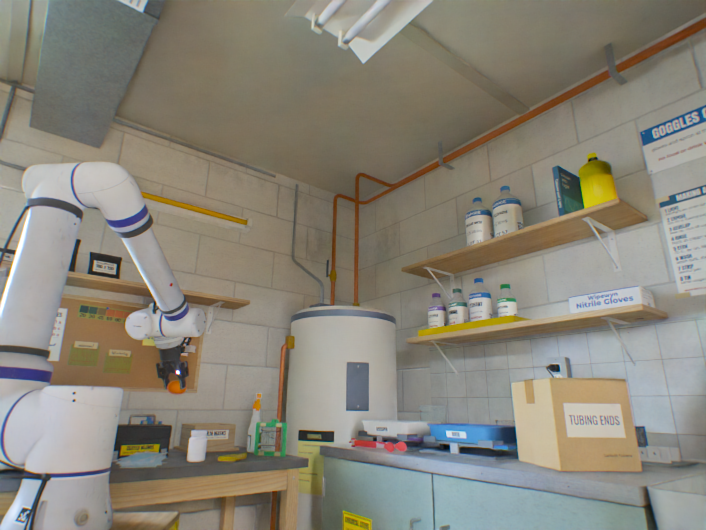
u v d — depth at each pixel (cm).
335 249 243.1
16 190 174.7
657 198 148.5
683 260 138.7
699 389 128.9
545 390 110.4
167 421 188.2
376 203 271.5
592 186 151.5
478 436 129.8
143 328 152.5
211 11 150.3
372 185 267.2
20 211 173.9
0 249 166.3
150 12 128.3
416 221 239.8
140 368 185.7
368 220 274.4
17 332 101.9
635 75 162.5
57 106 169.6
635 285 148.4
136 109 200.9
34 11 151.2
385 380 197.9
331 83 183.2
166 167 214.8
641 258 148.7
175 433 189.0
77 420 91.9
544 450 109.8
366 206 279.1
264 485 150.4
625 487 85.8
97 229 189.3
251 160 241.6
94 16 129.9
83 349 174.6
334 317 197.9
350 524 146.1
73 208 116.5
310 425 186.7
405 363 224.9
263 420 214.4
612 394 109.0
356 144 225.6
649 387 138.8
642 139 155.7
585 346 156.5
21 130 180.7
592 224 151.9
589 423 106.3
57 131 185.2
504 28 155.5
